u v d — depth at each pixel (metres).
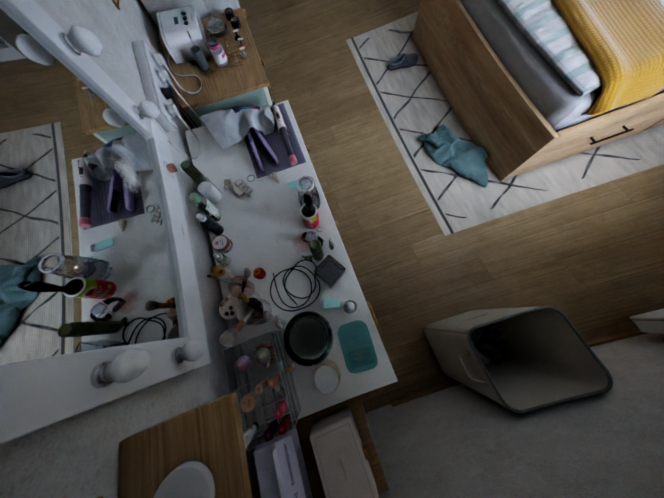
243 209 0.977
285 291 0.868
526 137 1.493
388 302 1.562
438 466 0.836
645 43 1.256
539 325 1.136
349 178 1.849
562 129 1.419
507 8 1.451
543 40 1.353
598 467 0.696
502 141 1.637
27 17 0.508
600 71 1.244
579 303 1.500
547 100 1.373
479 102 1.713
